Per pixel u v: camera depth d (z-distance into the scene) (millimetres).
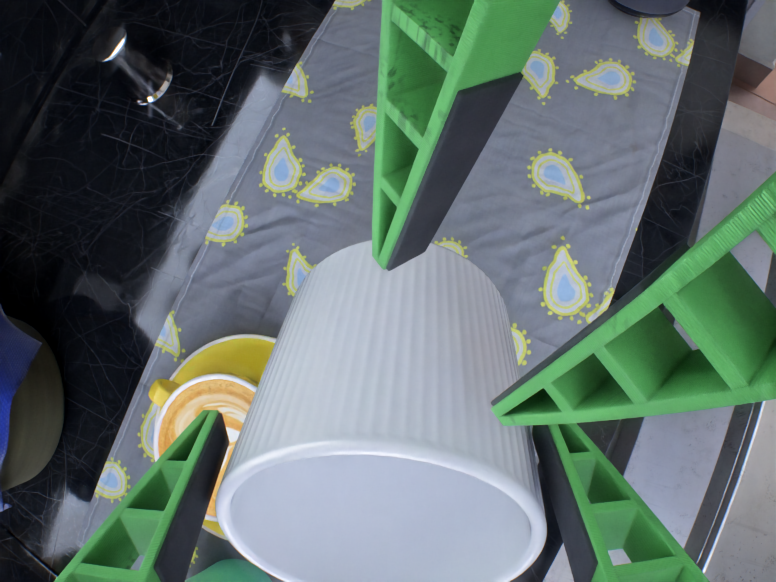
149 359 396
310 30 426
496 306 163
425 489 176
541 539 118
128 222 420
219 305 394
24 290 427
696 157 362
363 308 138
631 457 813
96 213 427
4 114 426
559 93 384
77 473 391
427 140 81
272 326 385
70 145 445
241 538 132
